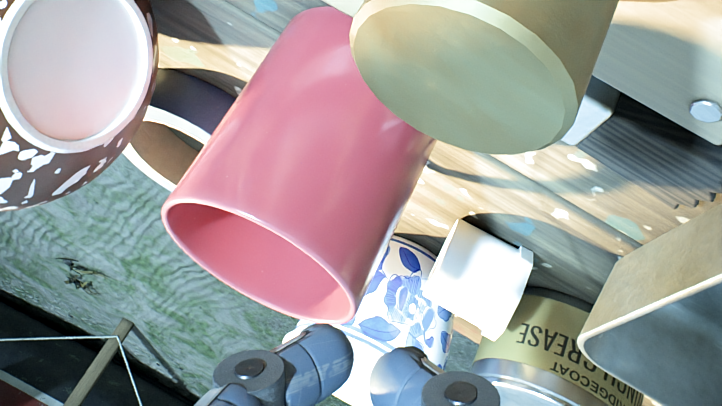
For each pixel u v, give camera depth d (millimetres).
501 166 365
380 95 137
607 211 352
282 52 317
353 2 298
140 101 341
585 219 365
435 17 116
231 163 280
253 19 364
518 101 122
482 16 112
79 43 317
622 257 375
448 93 128
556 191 358
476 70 121
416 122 139
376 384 205
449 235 424
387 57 128
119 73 334
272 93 299
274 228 264
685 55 241
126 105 338
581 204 357
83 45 319
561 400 393
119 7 332
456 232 394
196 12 376
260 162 278
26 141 301
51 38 307
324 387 193
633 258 351
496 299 383
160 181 487
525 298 431
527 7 113
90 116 324
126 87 338
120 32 333
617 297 338
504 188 375
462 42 117
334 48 308
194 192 277
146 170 483
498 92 123
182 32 395
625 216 349
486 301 384
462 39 117
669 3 228
